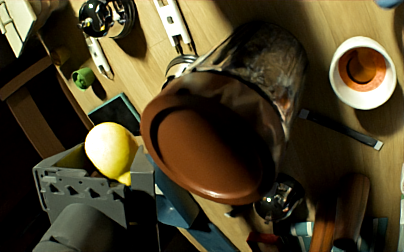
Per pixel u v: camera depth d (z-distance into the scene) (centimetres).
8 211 110.4
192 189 19.5
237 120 13.2
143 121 17.1
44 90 143.9
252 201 16.9
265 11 23.1
